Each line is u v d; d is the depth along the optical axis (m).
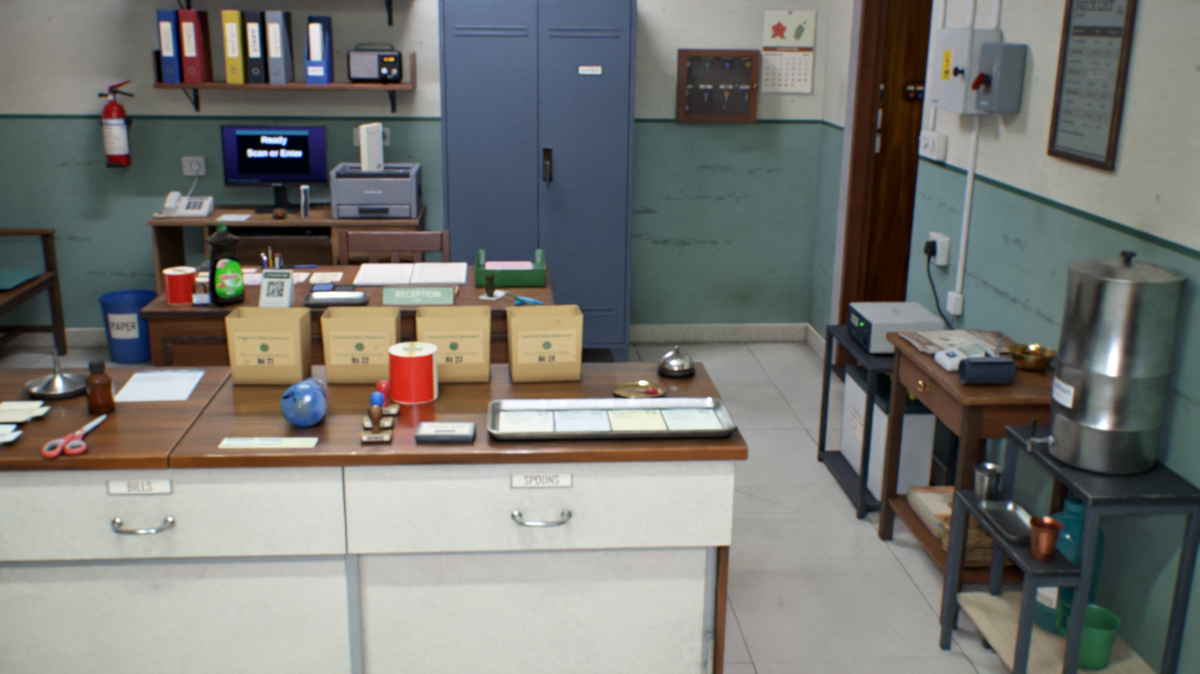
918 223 4.468
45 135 5.590
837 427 4.903
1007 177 3.663
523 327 2.467
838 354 5.728
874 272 5.827
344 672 2.276
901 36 5.505
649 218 5.927
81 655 2.223
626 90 5.282
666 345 6.078
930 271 4.344
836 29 5.571
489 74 5.216
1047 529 2.711
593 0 5.159
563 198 5.400
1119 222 2.990
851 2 5.323
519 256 5.463
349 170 5.590
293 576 2.210
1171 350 2.664
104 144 5.623
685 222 5.947
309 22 5.436
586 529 2.197
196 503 2.123
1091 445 2.706
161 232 5.398
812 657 3.144
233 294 3.756
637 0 5.618
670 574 2.286
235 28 5.259
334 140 5.699
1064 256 3.289
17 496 2.094
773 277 6.065
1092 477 2.701
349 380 2.480
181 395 2.388
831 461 4.394
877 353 4.007
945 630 3.168
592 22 5.186
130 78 5.546
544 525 2.137
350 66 5.453
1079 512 2.903
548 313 2.563
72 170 5.646
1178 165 2.724
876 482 4.040
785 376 5.584
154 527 2.130
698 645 2.336
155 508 2.120
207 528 2.139
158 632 2.222
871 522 3.991
